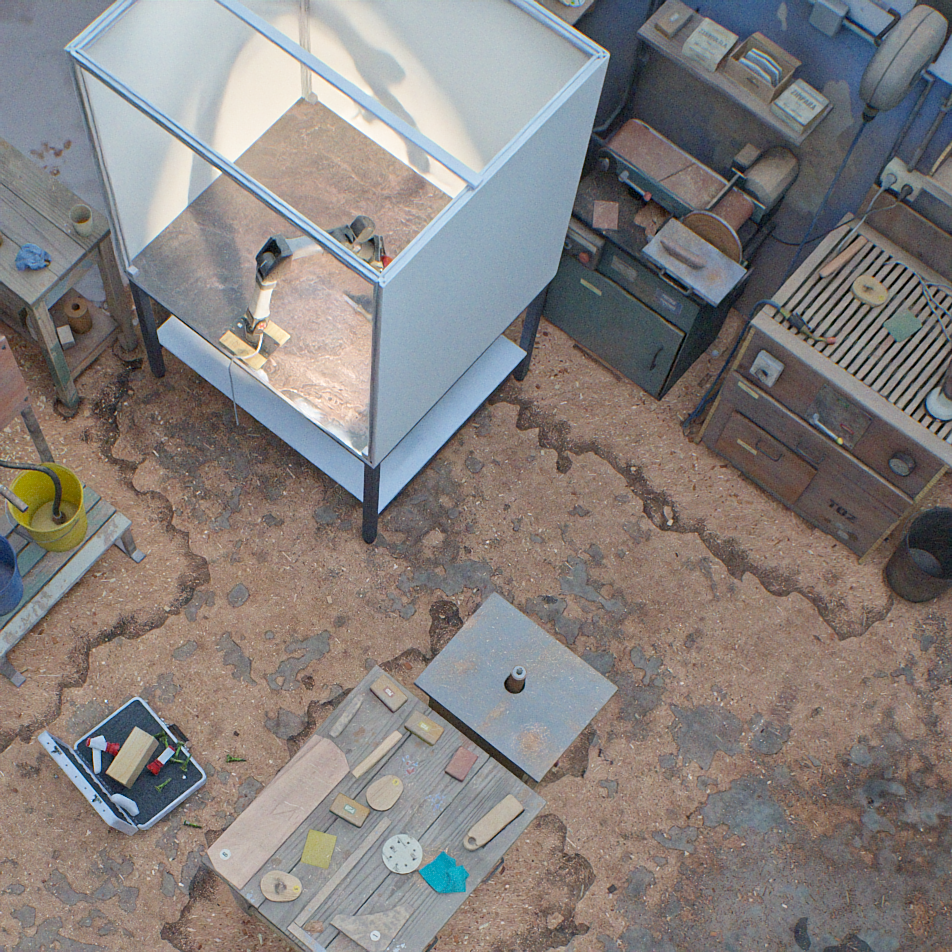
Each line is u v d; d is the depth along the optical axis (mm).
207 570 5442
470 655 4411
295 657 5354
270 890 4230
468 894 4254
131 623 5382
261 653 5357
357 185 5079
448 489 5545
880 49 4009
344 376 4877
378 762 4359
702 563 5476
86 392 5627
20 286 4871
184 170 4875
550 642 4426
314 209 5051
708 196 4812
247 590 5423
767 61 4505
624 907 5119
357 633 5383
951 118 4350
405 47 4586
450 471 5565
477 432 5611
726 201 4807
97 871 5130
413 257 3811
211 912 5089
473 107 4587
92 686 5314
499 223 4177
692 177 4831
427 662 5356
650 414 5623
